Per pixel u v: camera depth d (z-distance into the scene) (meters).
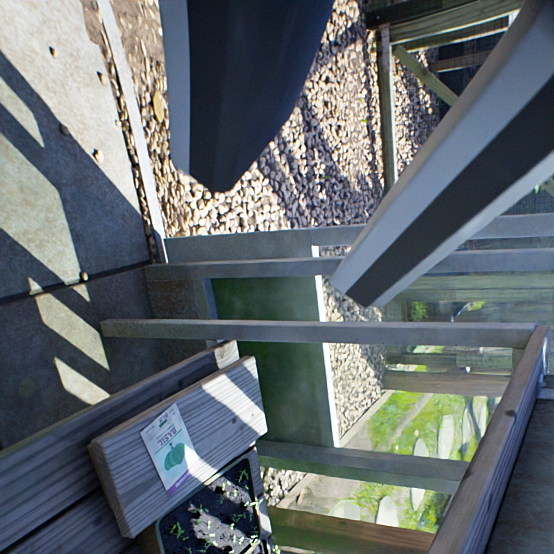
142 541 0.798
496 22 1.959
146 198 1.111
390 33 1.929
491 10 1.797
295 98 0.080
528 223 0.862
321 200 1.809
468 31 1.999
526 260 0.835
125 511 0.699
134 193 1.085
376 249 0.069
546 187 1.953
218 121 0.063
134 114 1.056
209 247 1.115
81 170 0.970
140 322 1.003
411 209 0.058
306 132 1.669
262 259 1.039
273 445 1.207
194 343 1.158
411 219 0.059
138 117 1.065
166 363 1.214
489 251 0.861
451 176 0.050
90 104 0.974
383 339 0.825
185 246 1.136
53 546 0.676
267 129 0.077
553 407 0.634
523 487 0.487
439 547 0.337
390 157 2.113
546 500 0.465
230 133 0.066
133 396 0.770
